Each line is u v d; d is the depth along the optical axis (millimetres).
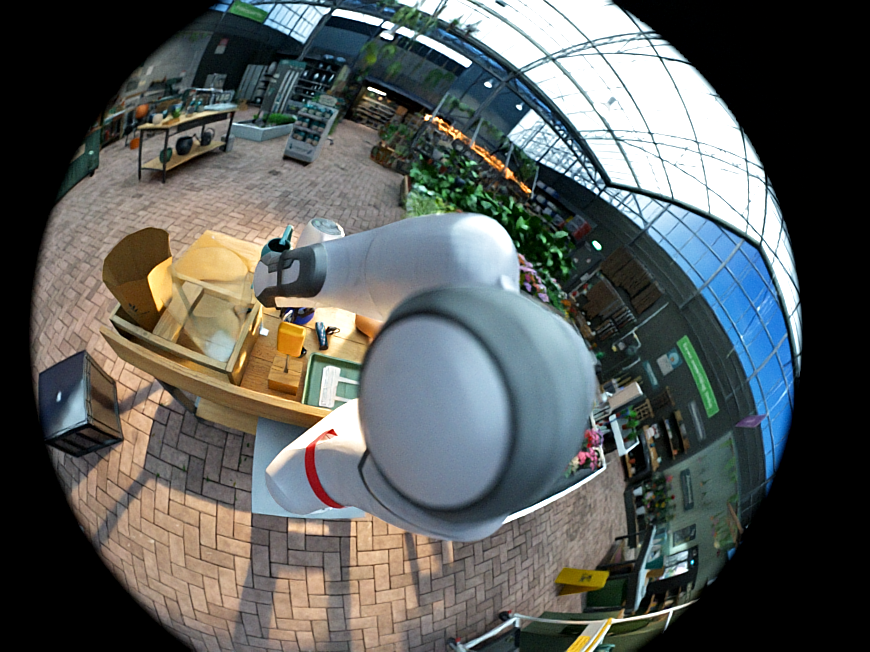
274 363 504
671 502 2057
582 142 4754
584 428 60
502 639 535
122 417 502
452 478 56
